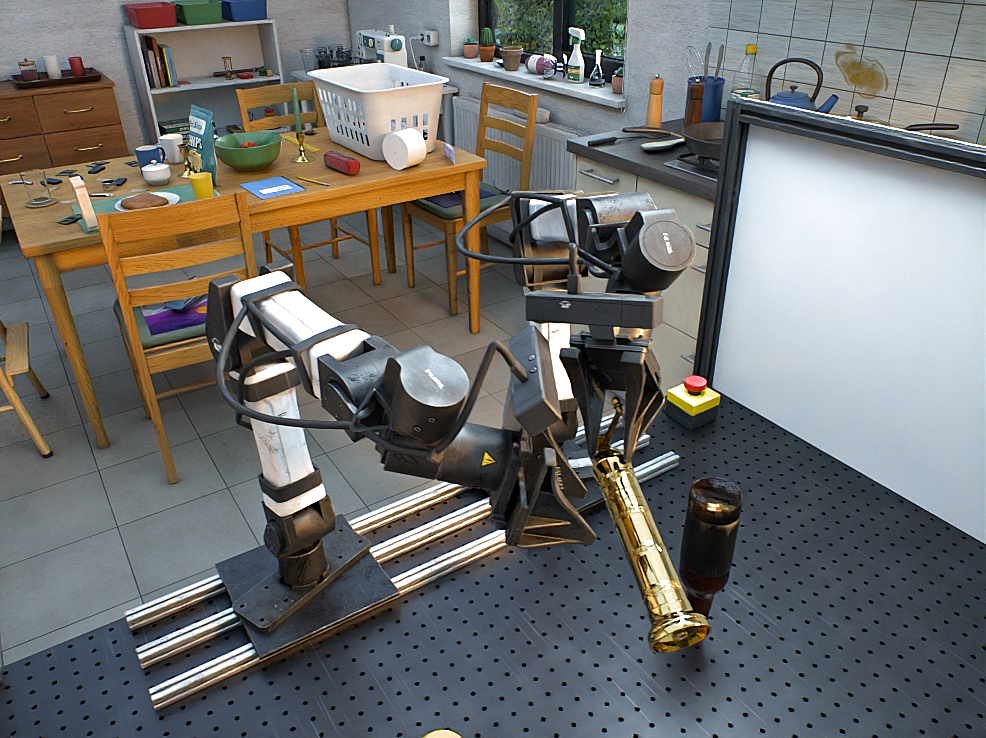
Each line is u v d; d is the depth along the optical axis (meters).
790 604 1.071
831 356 1.301
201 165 2.741
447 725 0.921
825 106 2.279
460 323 3.469
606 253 0.829
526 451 0.670
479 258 0.880
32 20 4.294
